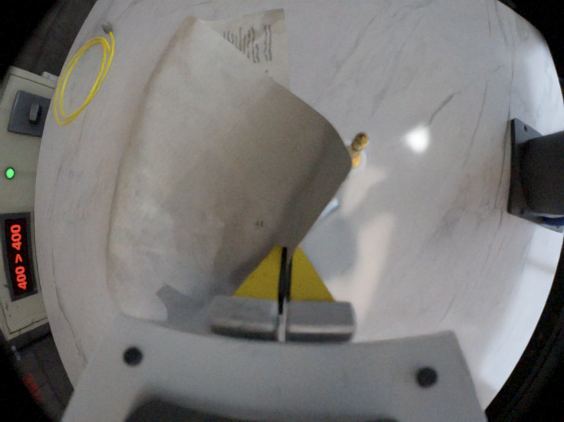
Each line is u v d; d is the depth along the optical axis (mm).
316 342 62
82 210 166
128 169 122
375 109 125
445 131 119
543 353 484
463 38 107
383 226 130
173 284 146
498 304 118
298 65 130
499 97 107
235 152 134
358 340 137
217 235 139
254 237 123
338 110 129
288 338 62
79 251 172
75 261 174
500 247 116
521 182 105
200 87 120
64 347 205
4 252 169
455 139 118
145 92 116
